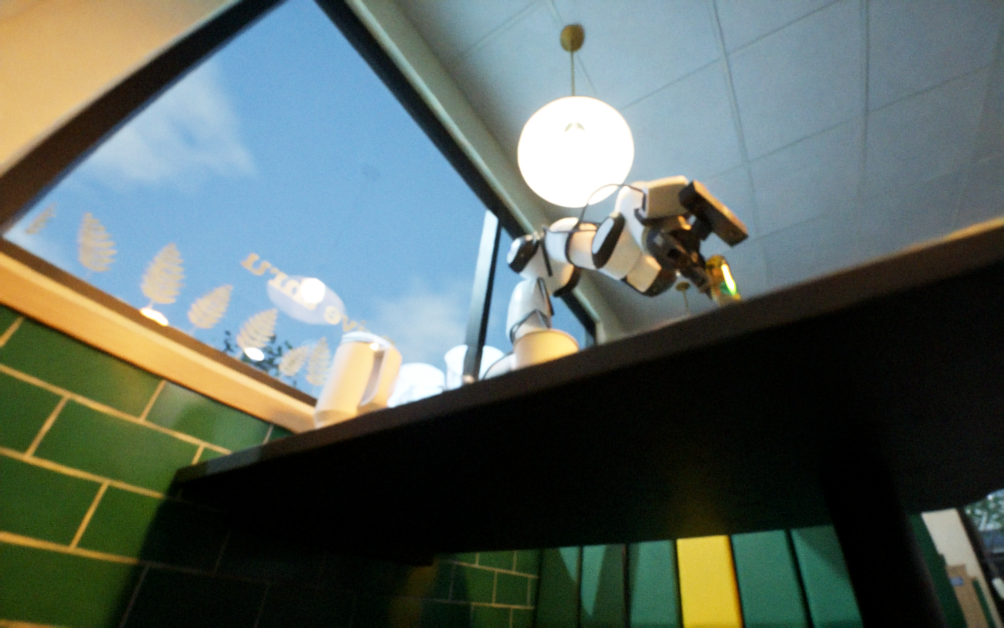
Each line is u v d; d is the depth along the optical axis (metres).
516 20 1.704
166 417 0.642
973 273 0.195
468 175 1.980
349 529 0.842
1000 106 1.846
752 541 1.143
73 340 0.558
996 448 0.399
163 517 0.601
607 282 3.054
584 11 1.671
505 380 0.336
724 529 0.746
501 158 2.177
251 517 0.686
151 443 0.614
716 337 0.256
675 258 0.567
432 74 1.758
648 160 2.236
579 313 2.839
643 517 0.667
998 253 0.192
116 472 0.565
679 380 0.292
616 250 0.721
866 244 2.651
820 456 0.417
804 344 0.251
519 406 0.334
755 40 1.727
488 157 2.037
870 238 2.607
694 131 2.088
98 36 0.669
